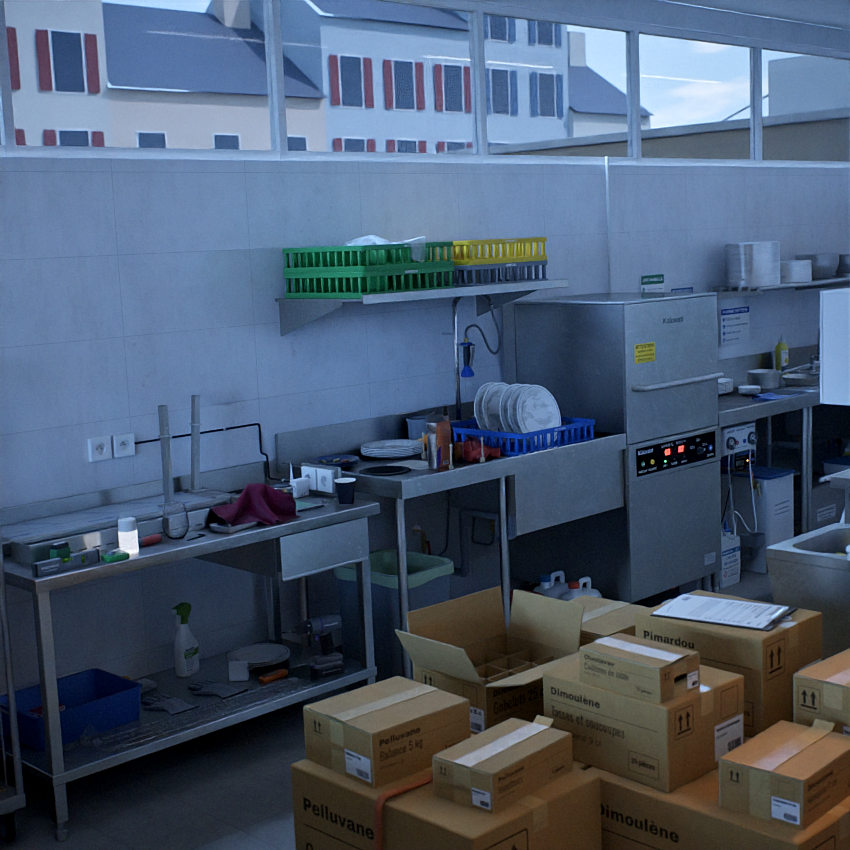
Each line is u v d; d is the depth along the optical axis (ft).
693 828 9.547
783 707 10.919
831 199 27.509
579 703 10.375
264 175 17.320
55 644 15.675
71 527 14.598
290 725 16.490
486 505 18.423
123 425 16.109
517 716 11.201
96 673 15.456
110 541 14.197
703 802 9.630
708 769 10.138
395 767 9.863
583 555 19.925
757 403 21.572
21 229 15.003
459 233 19.923
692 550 20.382
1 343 14.932
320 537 15.490
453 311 19.486
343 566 17.304
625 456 19.113
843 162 27.881
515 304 20.280
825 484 24.081
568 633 11.796
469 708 10.328
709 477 20.566
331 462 17.779
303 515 15.499
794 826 9.159
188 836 13.495
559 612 11.902
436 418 17.107
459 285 17.831
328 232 18.144
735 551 22.050
